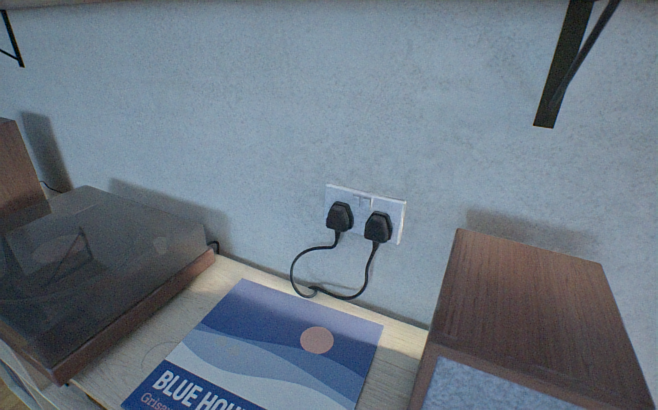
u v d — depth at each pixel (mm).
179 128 708
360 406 487
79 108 846
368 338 591
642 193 392
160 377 512
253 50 549
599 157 398
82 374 515
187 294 682
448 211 519
